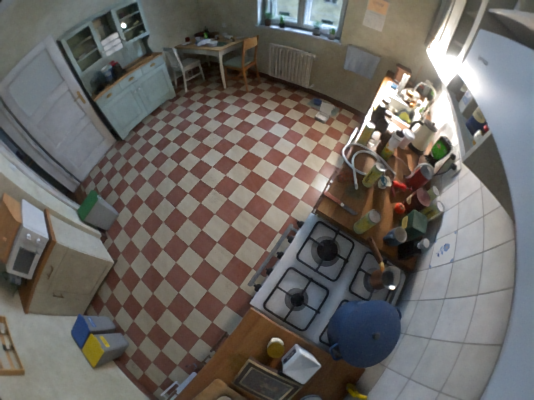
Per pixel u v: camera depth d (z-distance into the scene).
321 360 0.548
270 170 2.009
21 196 0.551
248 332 0.607
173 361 1.140
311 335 0.638
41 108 0.891
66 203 1.189
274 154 2.107
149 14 1.542
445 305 0.378
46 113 0.998
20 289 0.459
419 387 0.230
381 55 1.556
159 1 1.475
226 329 1.323
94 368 0.685
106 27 1.152
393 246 0.716
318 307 0.692
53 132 1.216
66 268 0.880
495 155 0.200
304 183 1.941
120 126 2.118
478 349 0.149
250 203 1.838
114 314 1.269
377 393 0.347
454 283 0.393
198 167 2.029
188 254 1.605
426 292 0.517
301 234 0.836
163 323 1.302
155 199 1.850
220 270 1.552
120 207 1.801
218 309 1.399
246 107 2.501
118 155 2.162
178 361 1.146
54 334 0.574
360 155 0.982
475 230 0.397
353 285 0.728
